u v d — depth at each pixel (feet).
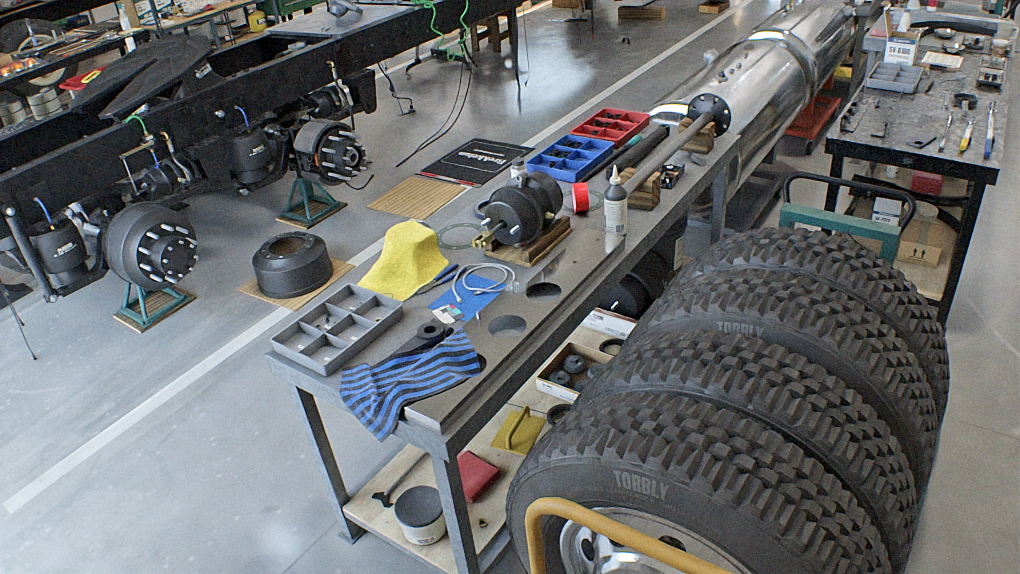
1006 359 10.092
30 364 12.407
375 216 15.964
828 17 16.273
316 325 7.354
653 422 5.256
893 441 5.546
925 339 6.549
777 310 6.214
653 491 4.997
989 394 9.544
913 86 11.421
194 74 12.993
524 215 7.709
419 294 7.728
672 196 9.090
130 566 8.515
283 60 14.618
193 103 13.157
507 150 18.340
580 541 6.111
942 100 11.175
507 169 17.394
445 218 15.555
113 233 11.533
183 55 13.359
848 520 4.783
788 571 4.613
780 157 16.627
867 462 5.236
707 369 5.673
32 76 20.377
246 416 10.756
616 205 8.044
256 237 15.698
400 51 17.389
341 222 15.885
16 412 11.265
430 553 7.649
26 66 20.575
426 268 8.011
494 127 19.847
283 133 14.883
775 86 12.954
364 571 8.264
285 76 14.767
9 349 12.887
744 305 6.417
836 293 6.414
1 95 30.852
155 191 13.072
